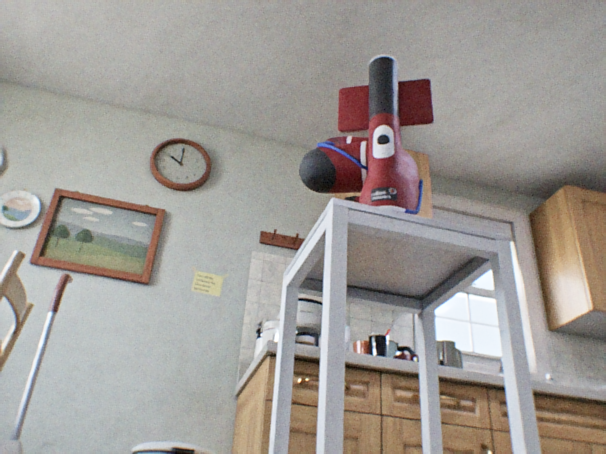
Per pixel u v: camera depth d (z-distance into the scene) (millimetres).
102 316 2378
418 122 1494
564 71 2517
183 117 2955
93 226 2554
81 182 2653
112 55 2618
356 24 2376
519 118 2791
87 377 2247
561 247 2928
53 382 2208
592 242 2846
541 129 2848
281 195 2899
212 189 2814
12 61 2695
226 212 2770
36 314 2315
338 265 1032
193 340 2424
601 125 2794
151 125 2908
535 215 3198
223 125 2988
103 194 2652
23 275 2378
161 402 2271
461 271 1282
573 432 1986
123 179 2716
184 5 2353
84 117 2831
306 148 3090
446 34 2389
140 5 2368
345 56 2529
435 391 1331
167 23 2439
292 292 1353
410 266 1296
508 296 1104
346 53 2514
